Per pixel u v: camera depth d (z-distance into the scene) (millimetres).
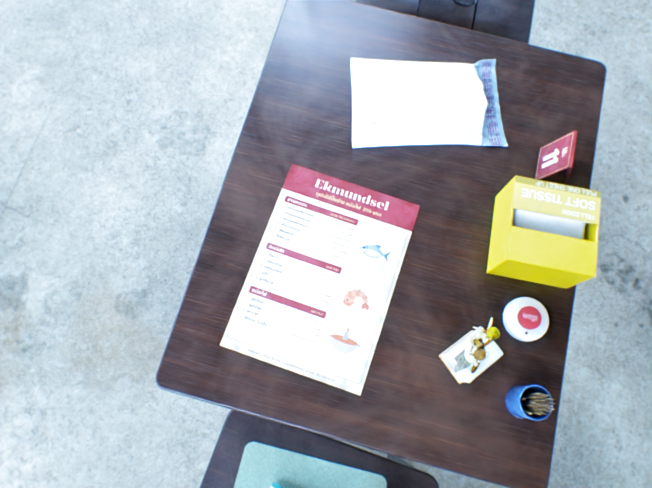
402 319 759
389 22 895
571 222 734
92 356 1460
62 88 1681
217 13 1772
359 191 809
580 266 699
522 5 1272
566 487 1401
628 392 1472
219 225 790
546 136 845
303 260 778
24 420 1411
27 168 1605
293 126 838
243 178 812
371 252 784
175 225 1568
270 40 1749
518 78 872
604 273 1563
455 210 807
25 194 1582
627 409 1459
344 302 763
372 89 849
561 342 756
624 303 1540
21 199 1578
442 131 830
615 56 1768
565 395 1465
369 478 976
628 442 1436
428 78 849
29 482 1370
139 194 1592
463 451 713
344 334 750
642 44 1783
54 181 1596
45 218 1564
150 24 1754
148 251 1545
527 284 778
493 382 739
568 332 761
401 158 828
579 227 734
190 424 1419
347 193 808
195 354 738
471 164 828
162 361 735
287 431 997
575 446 1430
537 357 750
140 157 1624
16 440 1397
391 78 850
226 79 1705
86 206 1577
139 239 1554
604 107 1714
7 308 1489
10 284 1508
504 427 723
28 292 1503
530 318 741
